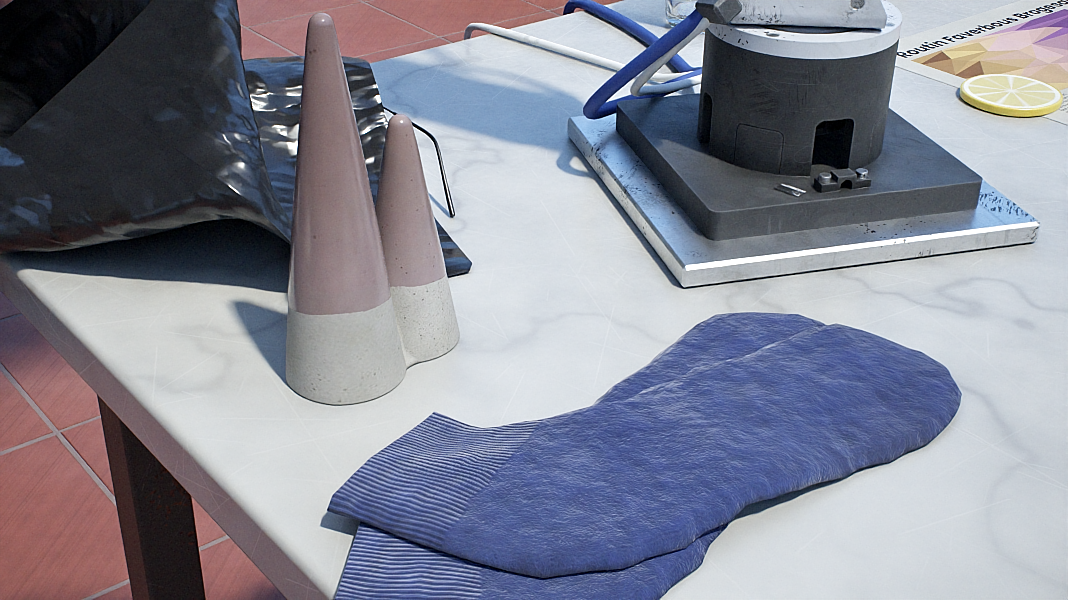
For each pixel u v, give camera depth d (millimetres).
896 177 661
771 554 460
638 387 535
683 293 614
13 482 1716
